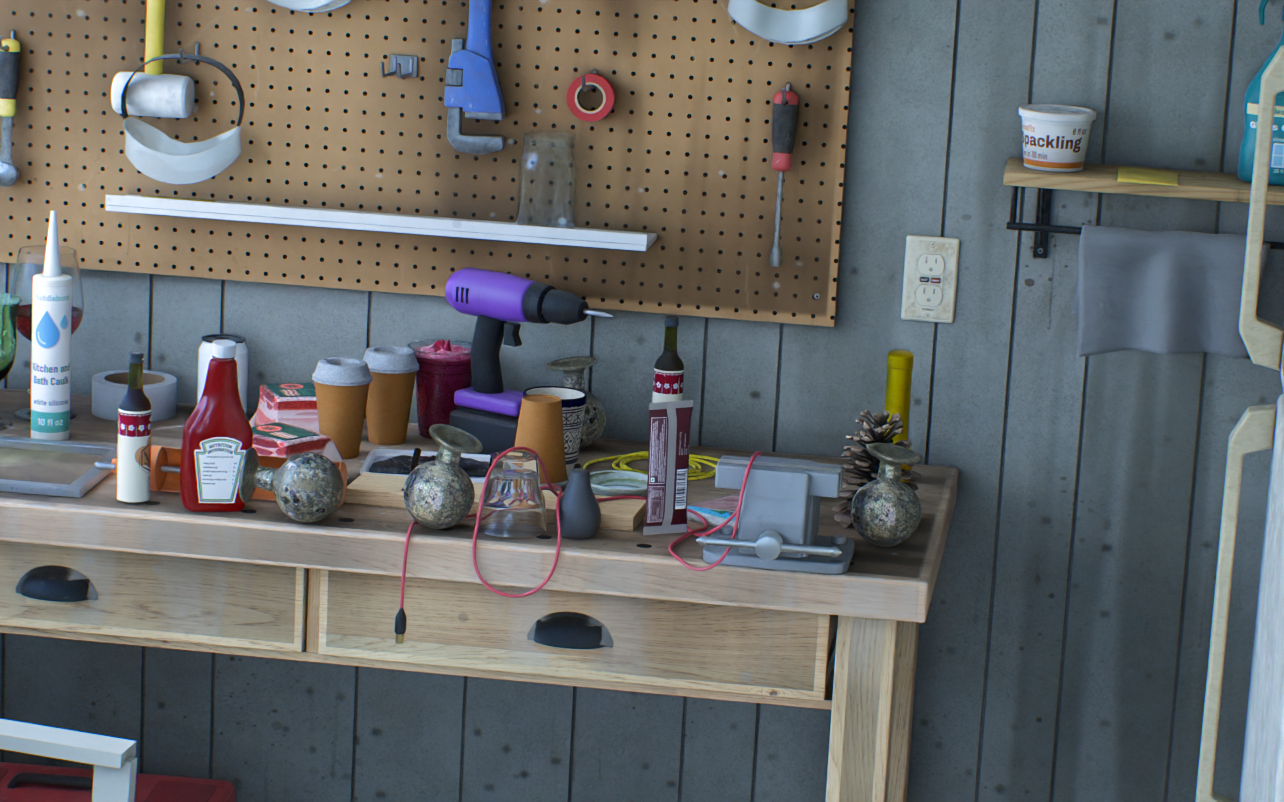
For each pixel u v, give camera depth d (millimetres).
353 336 4690
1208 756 3859
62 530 4164
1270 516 3718
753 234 4556
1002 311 4554
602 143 4560
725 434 4643
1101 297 4400
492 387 4525
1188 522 4576
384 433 4551
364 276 4645
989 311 4556
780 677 4130
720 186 4549
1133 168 4437
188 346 4727
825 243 4545
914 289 4559
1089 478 4583
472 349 4529
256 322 4706
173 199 4560
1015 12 4469
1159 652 4619
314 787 4835
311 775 4832
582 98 4551
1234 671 4609
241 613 4212
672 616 4133
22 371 4769
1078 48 4467
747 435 4639
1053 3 4460
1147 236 4378
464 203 4604
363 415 4468
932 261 4546
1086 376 4559
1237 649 4602
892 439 4488
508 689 4763
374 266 4640
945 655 4663
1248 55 4438
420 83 4579
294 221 4542
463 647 4180
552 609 4153
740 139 4532
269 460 4243
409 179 4608
